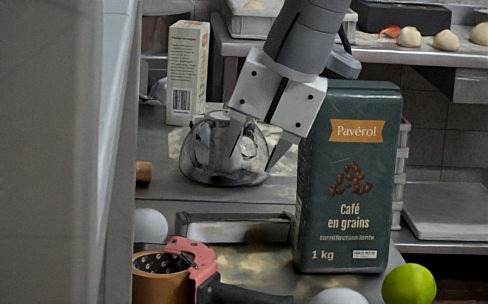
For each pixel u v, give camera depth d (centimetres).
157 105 245.8
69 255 15.5
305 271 148.0
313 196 145.0
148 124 227.6
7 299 15.6
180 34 222.8
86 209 15.5
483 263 401.6
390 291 134.7
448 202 391.0
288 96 121.4
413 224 363.3
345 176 144.6
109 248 91.0
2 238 15.3
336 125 142.6
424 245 353.2
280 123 122.7
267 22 333.9
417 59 333.2
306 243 146.6
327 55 120.1
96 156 16.6
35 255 15.5
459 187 411.1
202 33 224.4
